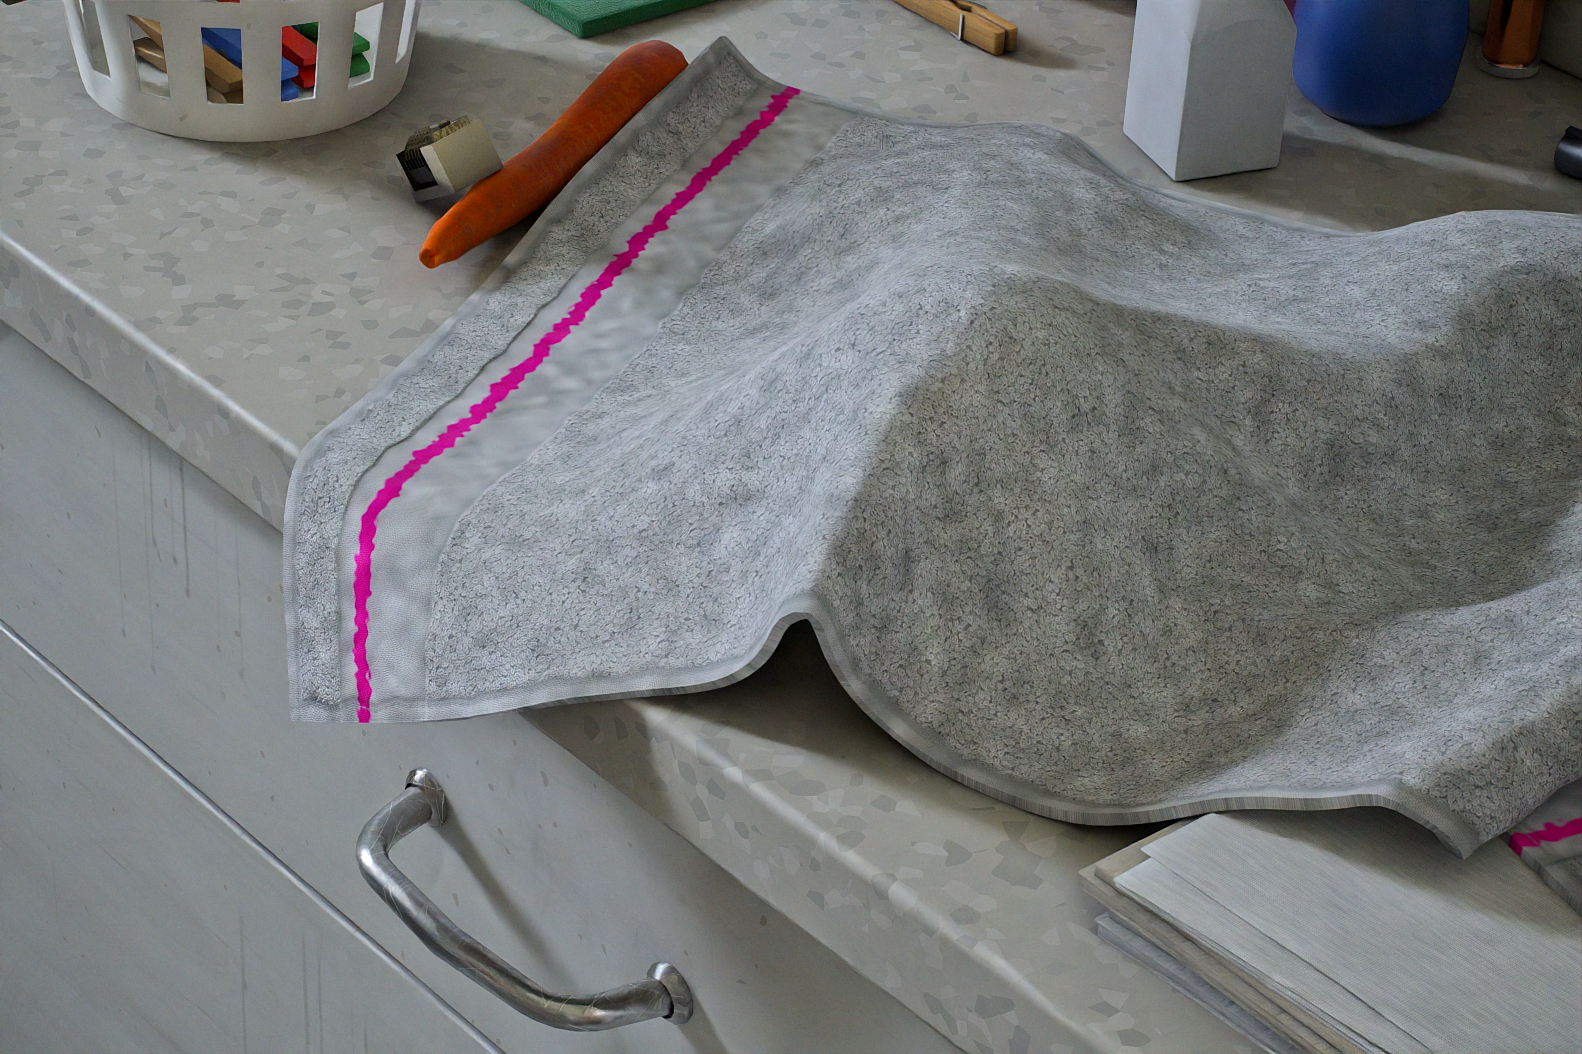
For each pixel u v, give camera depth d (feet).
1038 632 3.400
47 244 4.107
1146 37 4.384
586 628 3.466
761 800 3.298
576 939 3.802
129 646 4.403
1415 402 3.762
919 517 3.376
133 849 4.590
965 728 3.350
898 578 3.358
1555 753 3.176
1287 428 3.662
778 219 4.180
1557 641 3.299
